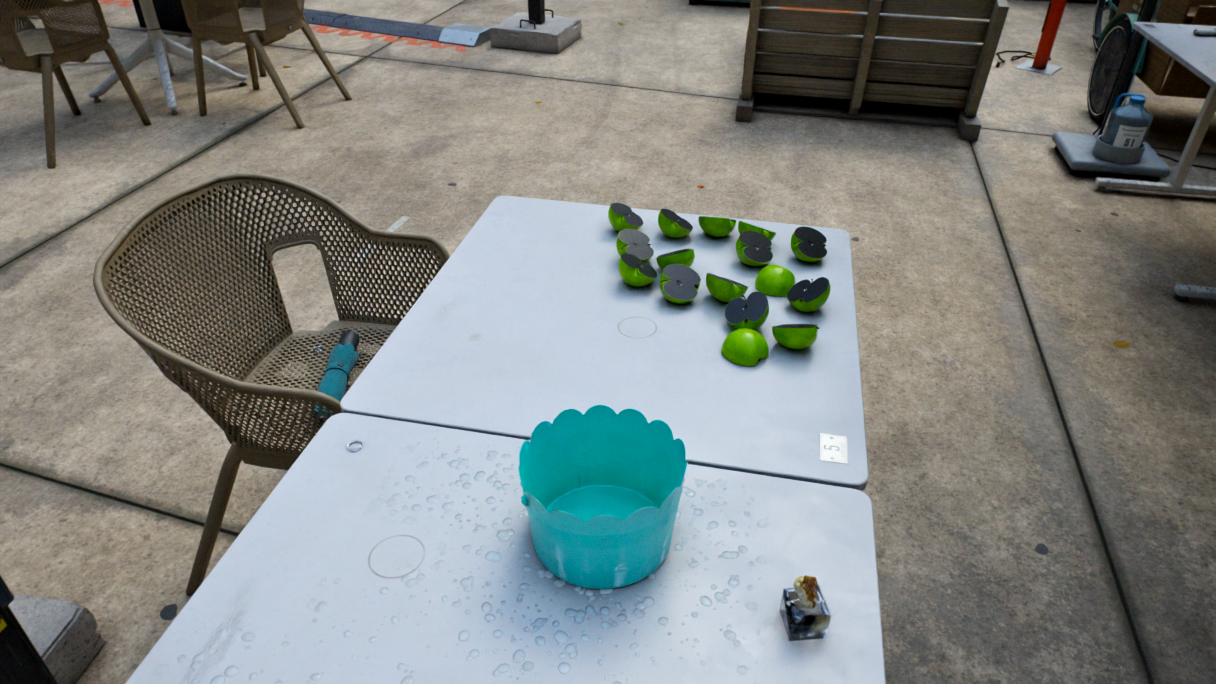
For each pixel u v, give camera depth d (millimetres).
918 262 3088
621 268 1442
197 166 3739
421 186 3592
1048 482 2126
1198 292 2843
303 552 961
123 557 1882
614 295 1445
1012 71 5145
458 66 5070
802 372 1265
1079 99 4707
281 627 876
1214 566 1905
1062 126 4333
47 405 2326
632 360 1285
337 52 5286
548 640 868
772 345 1325
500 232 1638
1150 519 2024
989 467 2169
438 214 3367
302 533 984
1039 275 3019
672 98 4622
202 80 4192
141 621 1742
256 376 1714
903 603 1807
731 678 834
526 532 991
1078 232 3312
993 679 1657
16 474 2098
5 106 4362
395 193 3529
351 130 4141
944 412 2356
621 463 1034
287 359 1766
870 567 954
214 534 1692
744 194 3570
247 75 4862
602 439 1019
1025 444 2247
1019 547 1944
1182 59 2898
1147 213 3468
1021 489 2104
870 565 956
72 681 1609
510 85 4775
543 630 878
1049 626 1763
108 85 4406
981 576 1871
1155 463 2191
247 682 823
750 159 3899
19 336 2606
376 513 1013
